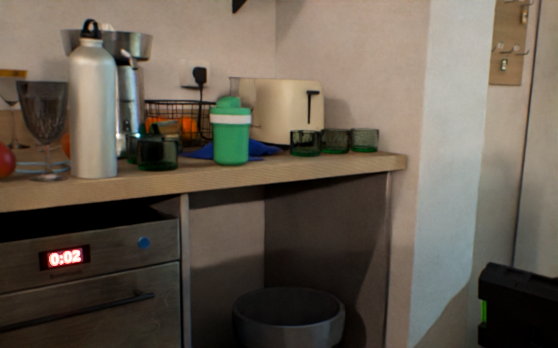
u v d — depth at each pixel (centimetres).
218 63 187.9
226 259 203.9
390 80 165.1
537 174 229.6
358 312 180.9
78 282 110.0
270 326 157.6
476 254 224.5
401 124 164.1
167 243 121.1
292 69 195.8
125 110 131.8
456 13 159.9
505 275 185.6
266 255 213.3
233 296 208.9
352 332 184.0
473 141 176.4
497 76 209.5
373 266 173.7
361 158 149.7
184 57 179.7
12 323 103.4
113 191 107.4
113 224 114.7
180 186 116.5
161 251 120.5
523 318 181.8
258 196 208.2
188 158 137.8
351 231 178.8
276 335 157.7
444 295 181.0
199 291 198.8
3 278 101.1
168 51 175.9
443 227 174.0
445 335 185.5
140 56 131.3
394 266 172.6
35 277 104.6
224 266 203.9
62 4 153.9
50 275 106.3
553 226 227.3
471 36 166.3
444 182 170.3
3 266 100.7
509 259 242.2
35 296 105.2
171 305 124.4
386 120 168.0
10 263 101.4
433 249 172.7
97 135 104.9
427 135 161.1
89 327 113.1
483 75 173.6
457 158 172.5
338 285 186.2
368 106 172.5
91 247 110.5
